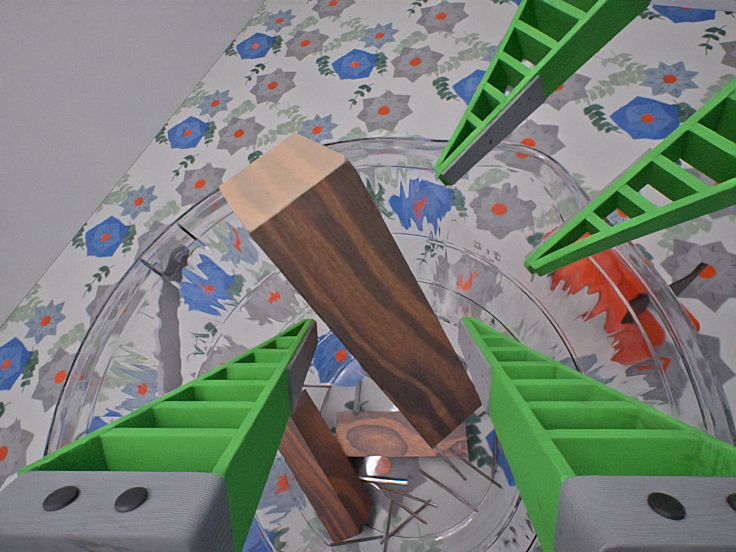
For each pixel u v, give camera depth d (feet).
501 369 0.330
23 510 0.192
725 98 0.317
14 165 1.757
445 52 2.076
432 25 2.183
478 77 1.956
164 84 2.224
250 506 0.252
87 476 0.213
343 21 2.363
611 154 1.630
